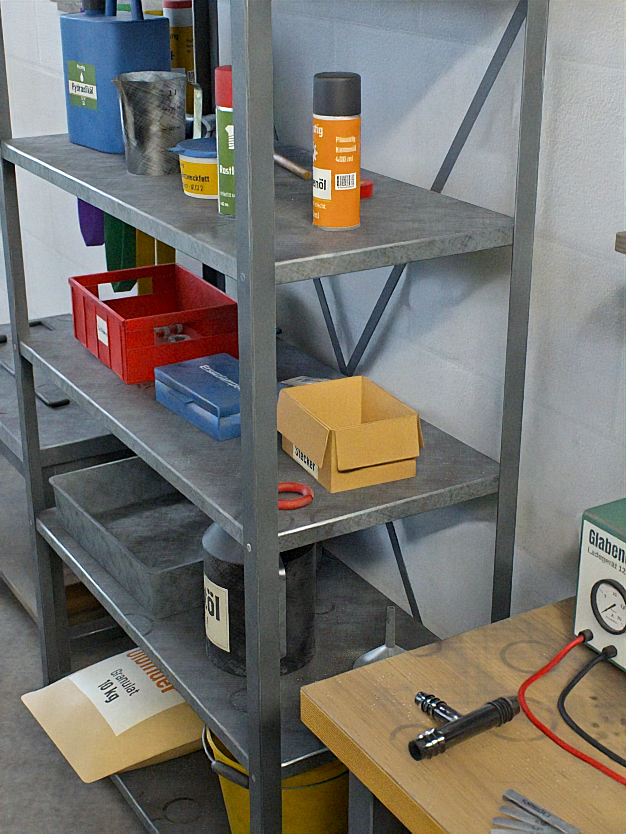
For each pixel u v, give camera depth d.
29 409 2.639
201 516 2.692
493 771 1.353
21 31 3.615
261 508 1.762
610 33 1.694
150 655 2.247
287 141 2.469
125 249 2.989
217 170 1.956
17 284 2.540
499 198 1.956
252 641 1.849
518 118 1.883
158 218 1.868
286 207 1.929
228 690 2.121
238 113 1.576
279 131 2.487
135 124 2.103
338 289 2.413
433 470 1.989
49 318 3.581
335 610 2.350
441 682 1.502
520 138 1.779
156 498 2.770
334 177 1.772
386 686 1.495
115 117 2.267
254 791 1.951
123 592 2.411
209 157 1.945
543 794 1.320
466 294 2.074
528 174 1.806
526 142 1.786
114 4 2.292
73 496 2.669
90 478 2.679
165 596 2.308
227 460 2.024
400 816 1.346
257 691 1.868
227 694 2.110
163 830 2.411
